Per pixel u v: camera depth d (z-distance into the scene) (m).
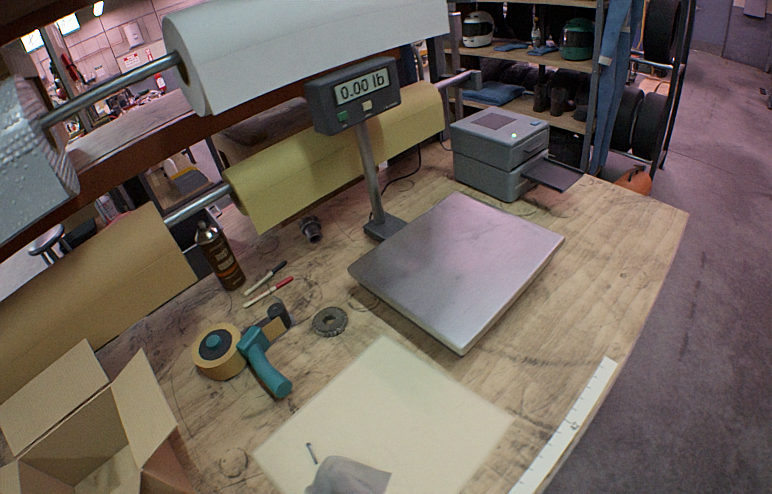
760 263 1.615
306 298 0.808
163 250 0.593
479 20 2.237
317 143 0.767
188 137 0.786
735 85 4.096
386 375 0.631
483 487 0.455
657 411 1.210
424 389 0.598
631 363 1.408
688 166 2.507
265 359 0.642
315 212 1.072
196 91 0.543
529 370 0.589
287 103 1.313
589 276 0.721
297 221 1.051
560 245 0.711
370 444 0.535
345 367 0.656
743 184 2.211
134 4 7.204
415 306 0.643
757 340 1.282
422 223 0.823
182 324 0.798
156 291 0.606
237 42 0.509
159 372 0.693
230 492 0.489
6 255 0.564
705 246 1.822
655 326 1.515
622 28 1.641
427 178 1.122
